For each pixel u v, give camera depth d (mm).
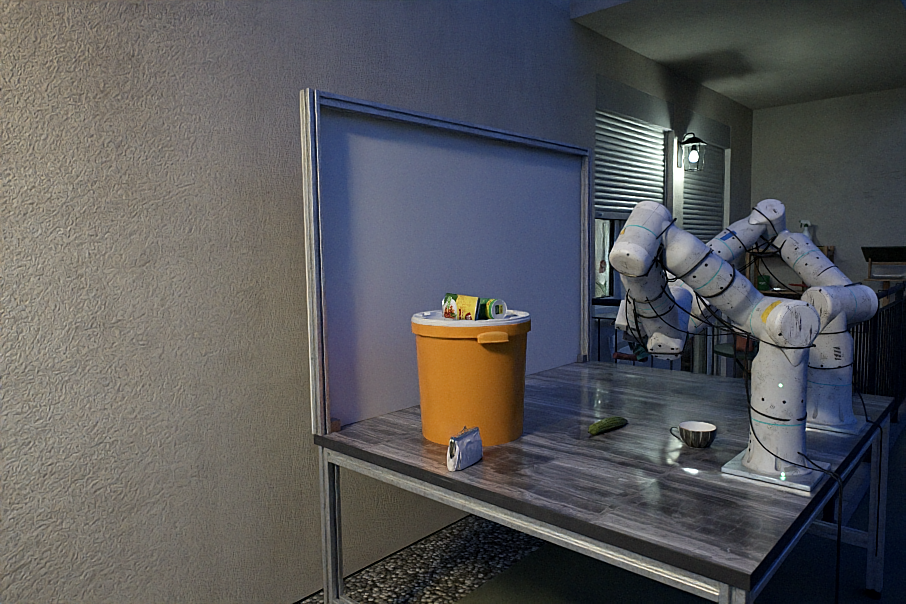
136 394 1892
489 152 2531
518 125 3268
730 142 5678
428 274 2303
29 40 1648
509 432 1834
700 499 1401
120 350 1852
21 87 1639
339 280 2003
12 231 1639
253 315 2172
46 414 1716
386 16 2562
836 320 1899
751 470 1539
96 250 1791
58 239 1719
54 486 1739
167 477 1974
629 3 3369
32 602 1712
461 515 3065
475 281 2504
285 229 2252
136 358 1887
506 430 1825
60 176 1715
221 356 2091
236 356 2131
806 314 1470
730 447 1757
